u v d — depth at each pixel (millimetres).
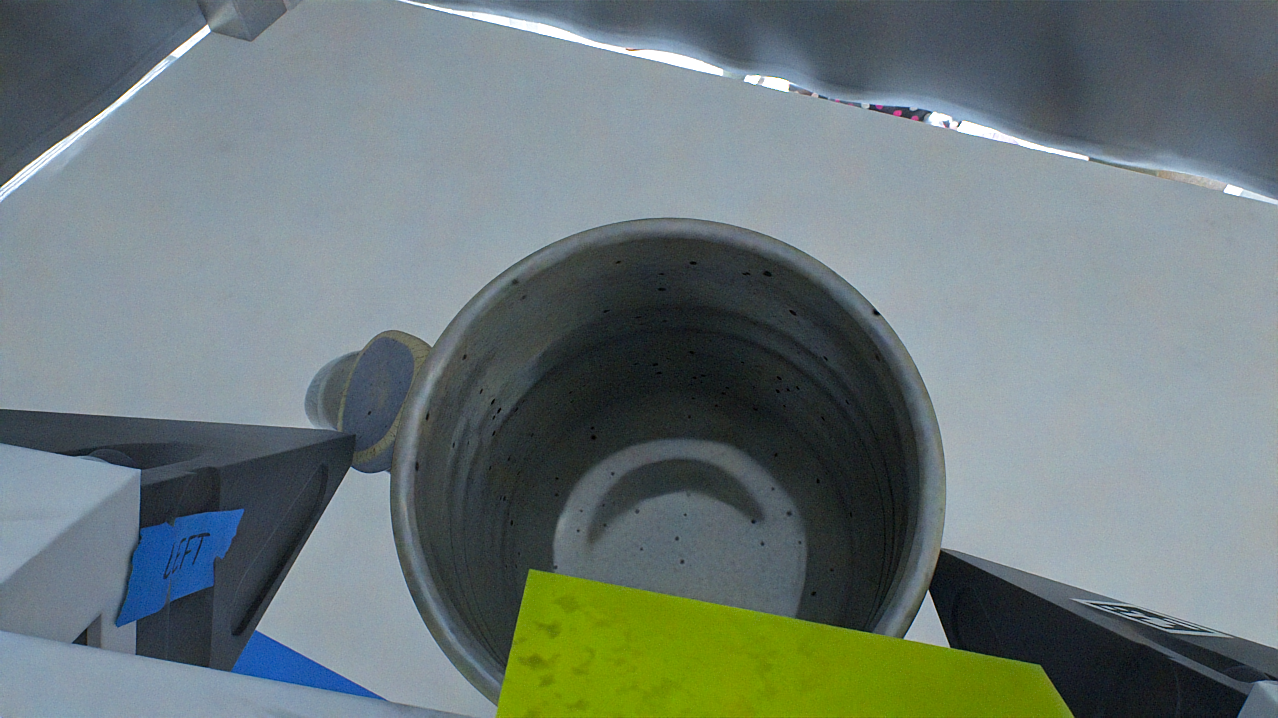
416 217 473
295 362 416
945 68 483
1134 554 340
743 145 496
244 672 328
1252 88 421
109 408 405
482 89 539
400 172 496
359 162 502
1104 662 91
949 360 400
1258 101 424
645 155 495
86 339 431
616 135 506
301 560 355
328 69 559
